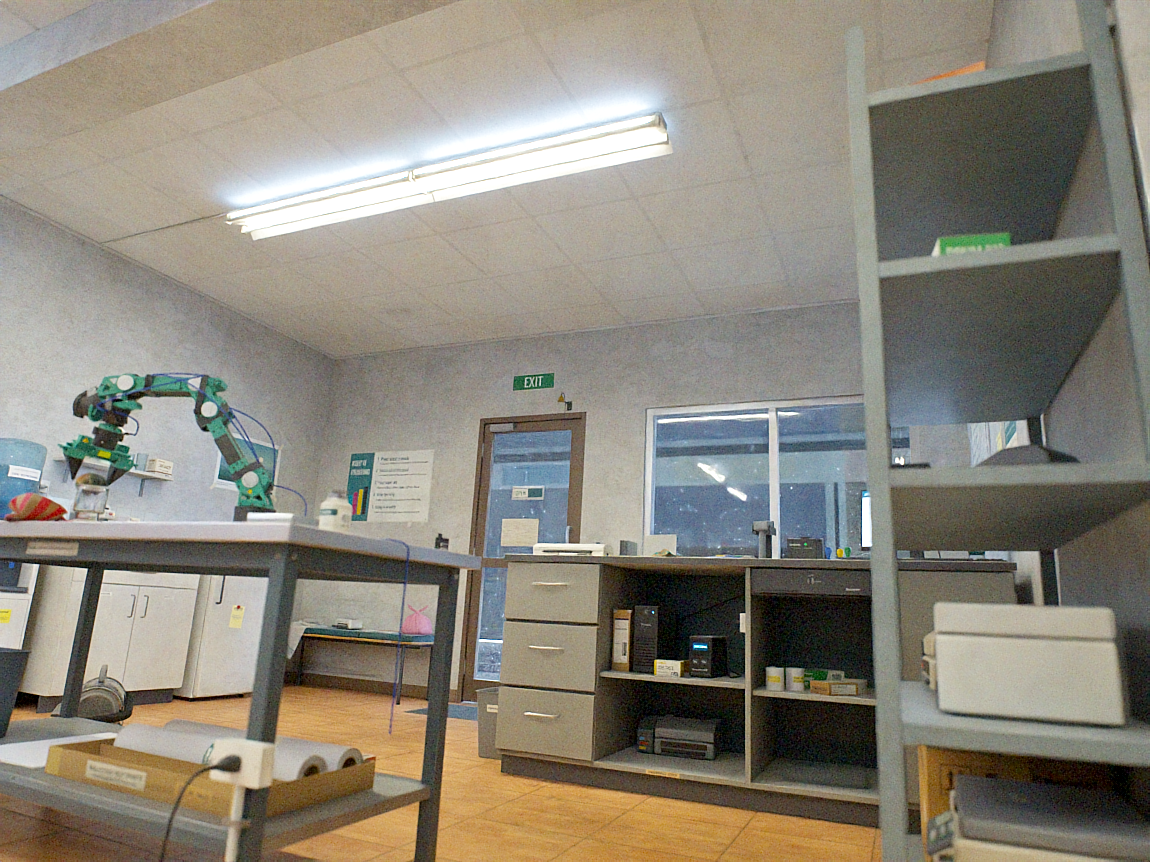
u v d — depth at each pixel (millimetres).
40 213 4259
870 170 1373
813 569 2732
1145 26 1219
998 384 1845
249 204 4061
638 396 5280
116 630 4073
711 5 2577
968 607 1279
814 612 3260
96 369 4552
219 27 2467
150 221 4298
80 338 4468
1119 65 1258
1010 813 1167
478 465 5674
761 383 4943
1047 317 1442
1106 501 1255
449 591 1970
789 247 4221
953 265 1273
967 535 1779
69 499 4347
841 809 2544
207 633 4571
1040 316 1439
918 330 1542
